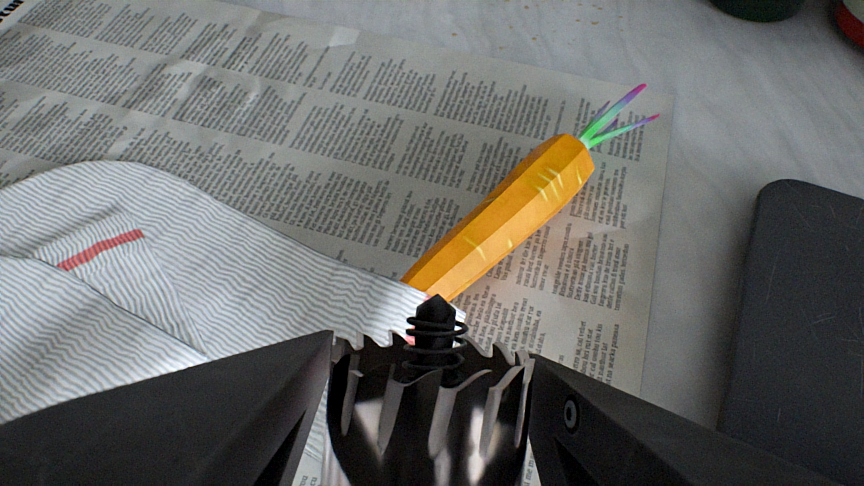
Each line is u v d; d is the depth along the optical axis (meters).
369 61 0.370
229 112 0.343
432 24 0.393
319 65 0.367
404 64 0.369
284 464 0.091
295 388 0.088
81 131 0.333
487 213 0.268
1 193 0.304
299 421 0.098
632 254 0.294
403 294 0.242
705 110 0.352
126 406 0.064
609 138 0.319
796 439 0.227
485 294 0.280
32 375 0.242
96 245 0.283
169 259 0.284
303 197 0.310
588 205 0.310
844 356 0.246
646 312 0.276
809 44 0.388
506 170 0.322
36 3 0.398
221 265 0.283
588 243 0.297
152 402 0.066
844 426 0.230
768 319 0.255
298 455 0.100
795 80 0.369
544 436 0.106
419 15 0.398
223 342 0.261
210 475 0.055
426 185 0.316
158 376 0.074
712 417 0.250
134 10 0.395
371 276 0.254
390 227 0.300
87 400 0.064
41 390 0.236
